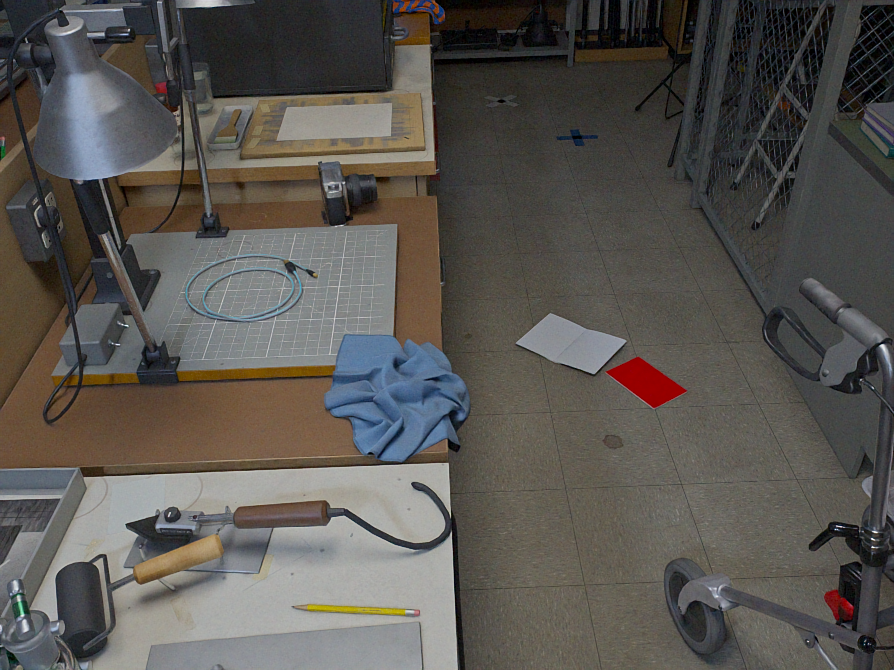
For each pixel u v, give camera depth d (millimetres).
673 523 2088
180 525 1010
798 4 3234
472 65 4968
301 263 1546
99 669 912
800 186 2406
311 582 998
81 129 920
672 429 2366
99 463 1172
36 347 1398
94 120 920
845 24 2122
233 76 2075
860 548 1242
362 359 1299
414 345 1319
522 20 5095
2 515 1091
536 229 3328
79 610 918
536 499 2165
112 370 1298
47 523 1077
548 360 2638
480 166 3820
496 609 1898
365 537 1052
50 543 1029
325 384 1301
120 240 1410
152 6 1157
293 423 1229
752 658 1782
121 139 936
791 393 2478
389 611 956
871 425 2069
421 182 1824
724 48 3013
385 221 1729
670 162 3742
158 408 1265
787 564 1978
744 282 2974
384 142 1830
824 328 2301
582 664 1781
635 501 2151
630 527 2081
